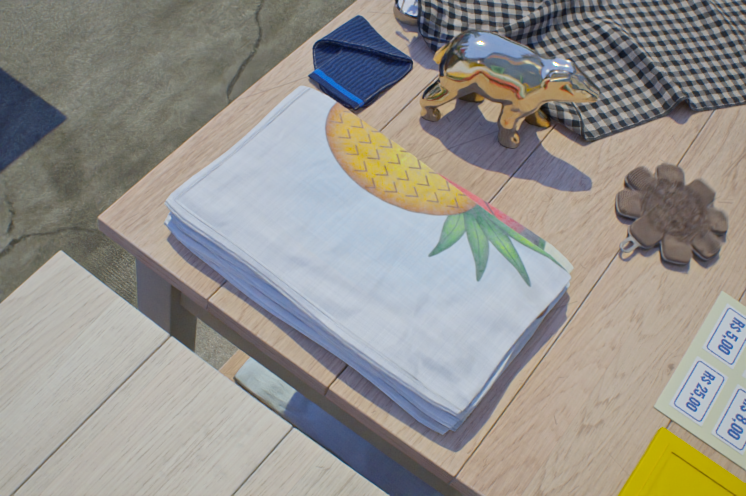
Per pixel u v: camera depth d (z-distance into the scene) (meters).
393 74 1.095
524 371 0.930
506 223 0.973
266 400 1.384
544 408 0.913
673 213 1.052
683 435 0.923
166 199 0.910
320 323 0.873
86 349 0.861
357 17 1.113
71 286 0.891
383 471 1.350
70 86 1.940
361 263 0.907
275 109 0.990
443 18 1.152
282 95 1.057
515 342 0.905
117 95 1.948
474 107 1.097
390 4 1.162
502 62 0.988
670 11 1.255
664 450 0.846
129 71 1.987
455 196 0.969
